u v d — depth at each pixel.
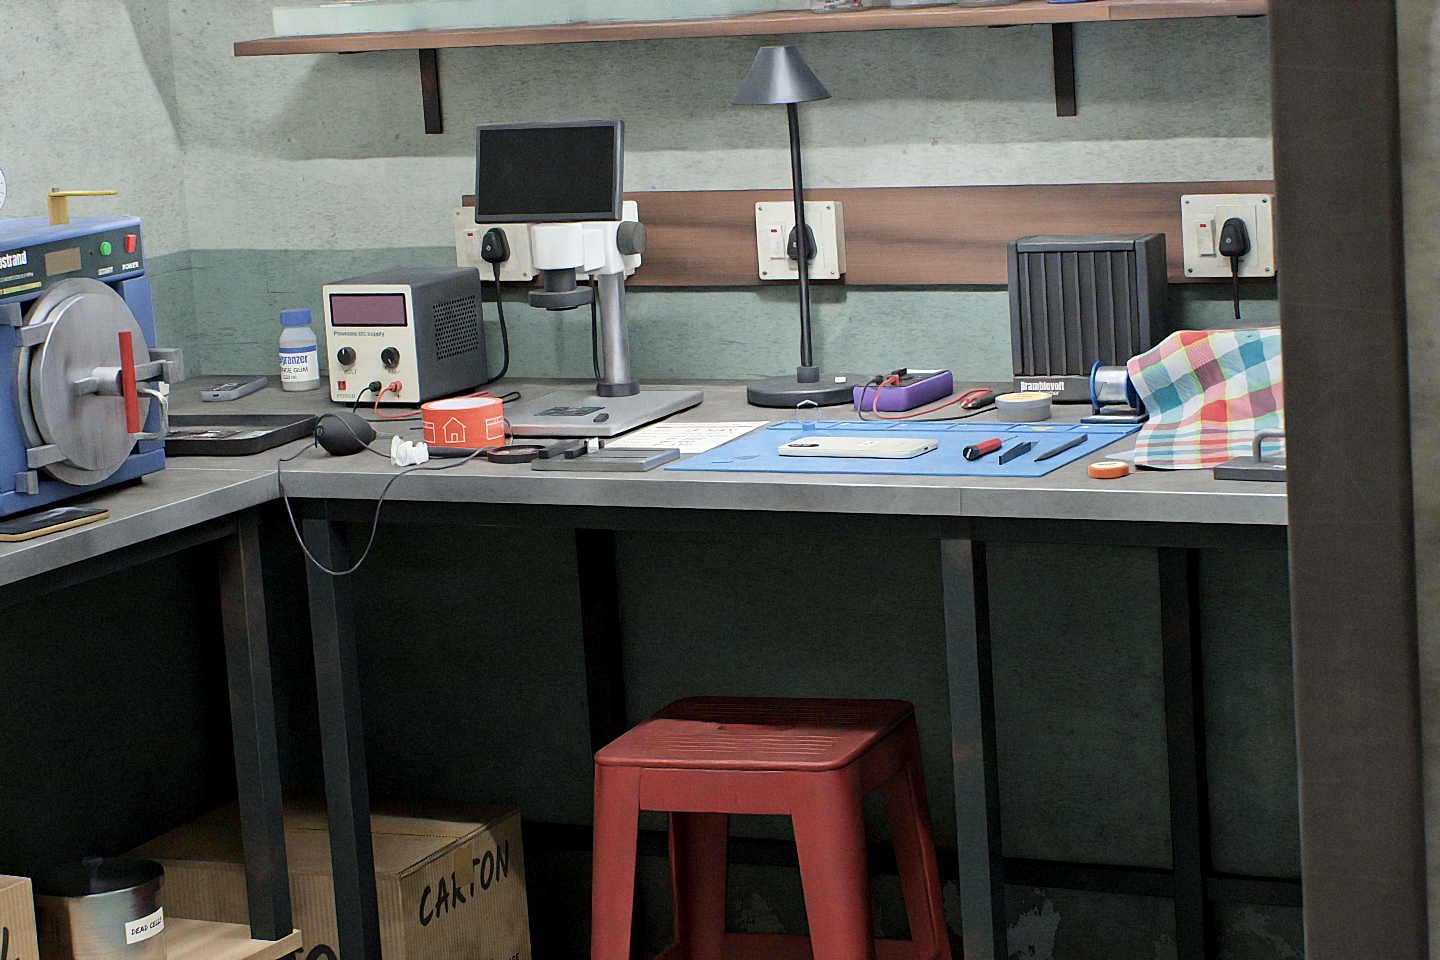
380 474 4.116
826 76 4.532
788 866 4.699
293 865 4.489
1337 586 0.997
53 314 3.954
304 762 5.096
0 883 4.033
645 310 4.712
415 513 4.138
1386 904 1.007
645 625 4.796
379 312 4.585
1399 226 0.973
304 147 4.913
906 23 4.225
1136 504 3.692
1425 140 0.968
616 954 4.148
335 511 4.189
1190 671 4.380
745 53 4.578
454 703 4.960
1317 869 1.015
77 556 3.863
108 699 4.893
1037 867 4.532
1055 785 4.558
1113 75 4.355
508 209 4.318
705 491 3.924
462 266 4.777
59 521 3.881
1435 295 0.974
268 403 4.729
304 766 5.097
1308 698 1.007
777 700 4.345
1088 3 4.175
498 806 4.706
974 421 4.200
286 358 4.808
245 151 4.959
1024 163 4.429
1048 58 4.390
